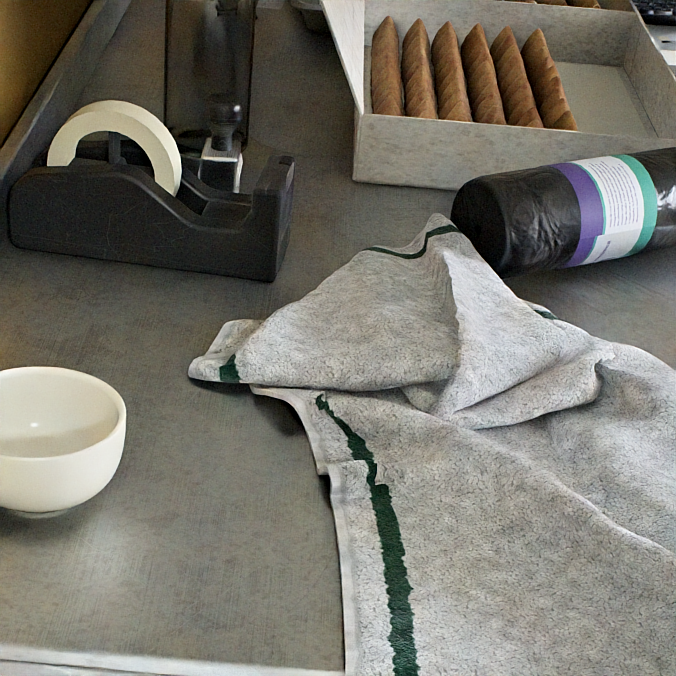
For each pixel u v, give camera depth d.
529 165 1.166
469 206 1.020
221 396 0.877
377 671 0.665
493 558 0.746
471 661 0.671
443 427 0.799
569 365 0.860
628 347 0.894
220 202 1.039
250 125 1.289
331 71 1.438
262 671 0.669
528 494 0.754
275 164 1.014
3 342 0.917
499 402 0.853
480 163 1.168
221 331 0.930
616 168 1.034
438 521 0.771
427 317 0.917
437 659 0.671
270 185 0.978
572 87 1.434
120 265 1.024
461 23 1.490
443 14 1.486
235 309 0.977
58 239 1.023
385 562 0.737
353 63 1.185
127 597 0.705
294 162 1.024
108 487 0.785
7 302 0.964
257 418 0.857
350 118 1.322
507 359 0.866
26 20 1.211
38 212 1.013
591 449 0.817
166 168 1.002
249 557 0.739
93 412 0.790
